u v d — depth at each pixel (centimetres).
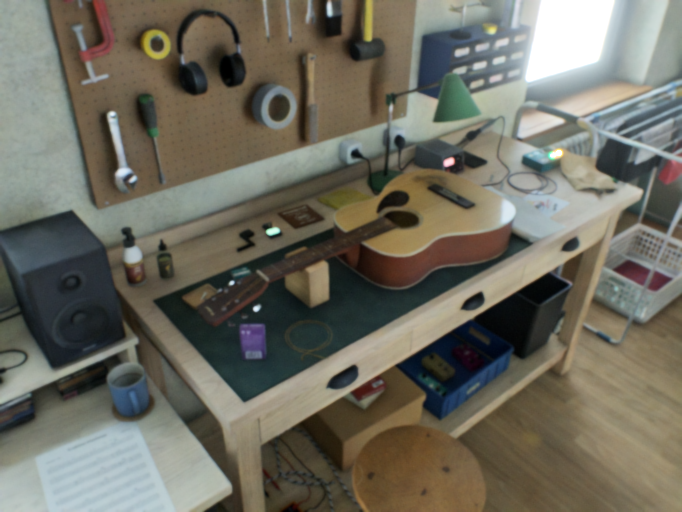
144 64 144.1
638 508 205.6
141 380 133.5
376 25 184.9
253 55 162.0
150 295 153.9
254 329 130.2
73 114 141.0
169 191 167.0
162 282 158.5
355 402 197.9
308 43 171.7
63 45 130.8
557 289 237.9
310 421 202.7
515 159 228.0
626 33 324.4
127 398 133.0
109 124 141.6
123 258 152.1
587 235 206.9
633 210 375.2
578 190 208.2
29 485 122.4
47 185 144.6
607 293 294.1
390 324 146.9
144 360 177.4
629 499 208.4
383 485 141.7
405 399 200.7
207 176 169.9
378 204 173.3
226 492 123.9
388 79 198.5
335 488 189.6
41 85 133.8
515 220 189.8
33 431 133.6
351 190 201.8
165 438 132.9
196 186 171.9
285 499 186.0
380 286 158.9
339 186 206.1
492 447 225.1
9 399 126.9
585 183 210.0
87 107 140.0
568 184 211.8
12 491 121.2
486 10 218.1
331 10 166.2
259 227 182.6
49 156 141.8
